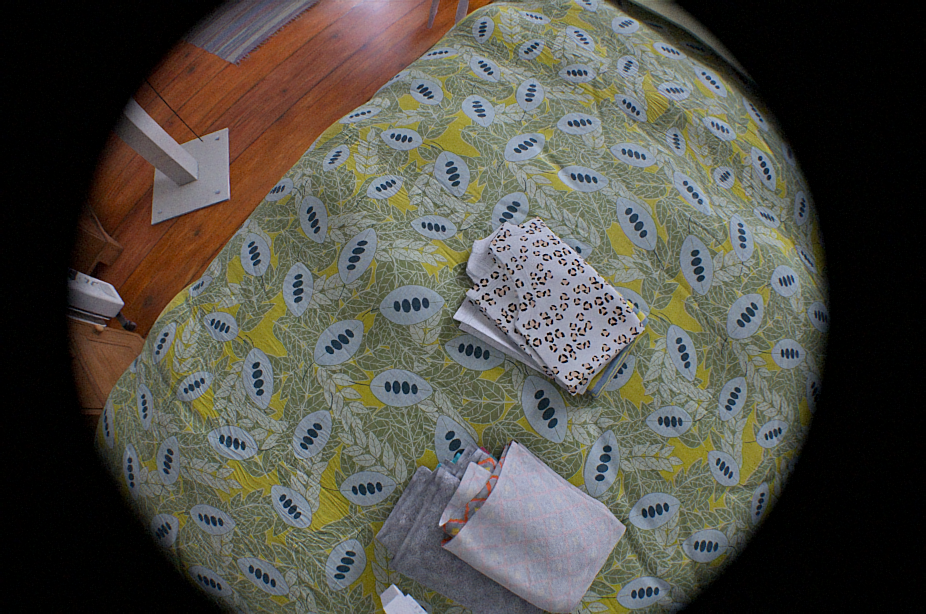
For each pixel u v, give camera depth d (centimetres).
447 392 43.4
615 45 58.6
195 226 132.8
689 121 54.0
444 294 45.8
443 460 41.5
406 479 41.3
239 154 140.1
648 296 46.7
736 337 44.8
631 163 51.7
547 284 44.0
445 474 37.2
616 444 42.2
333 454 42.6
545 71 58.2
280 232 52.6
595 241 48.3
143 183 138.5
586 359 41.3
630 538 39.7
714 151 53.2
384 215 49.7
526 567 33.3
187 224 133.1
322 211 50.9
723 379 44.6
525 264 44.8
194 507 41.8
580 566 34.0
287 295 49.1
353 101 145.1
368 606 37.5
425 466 41.5
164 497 42.5
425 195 50.9
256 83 149.3
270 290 49.8
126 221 134.3
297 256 51.1
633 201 49.5
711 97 55.1
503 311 44.3
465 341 44.8
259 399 44.5
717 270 46.8
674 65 57.3
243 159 139.4
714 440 42.7
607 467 41.5
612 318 42.9
